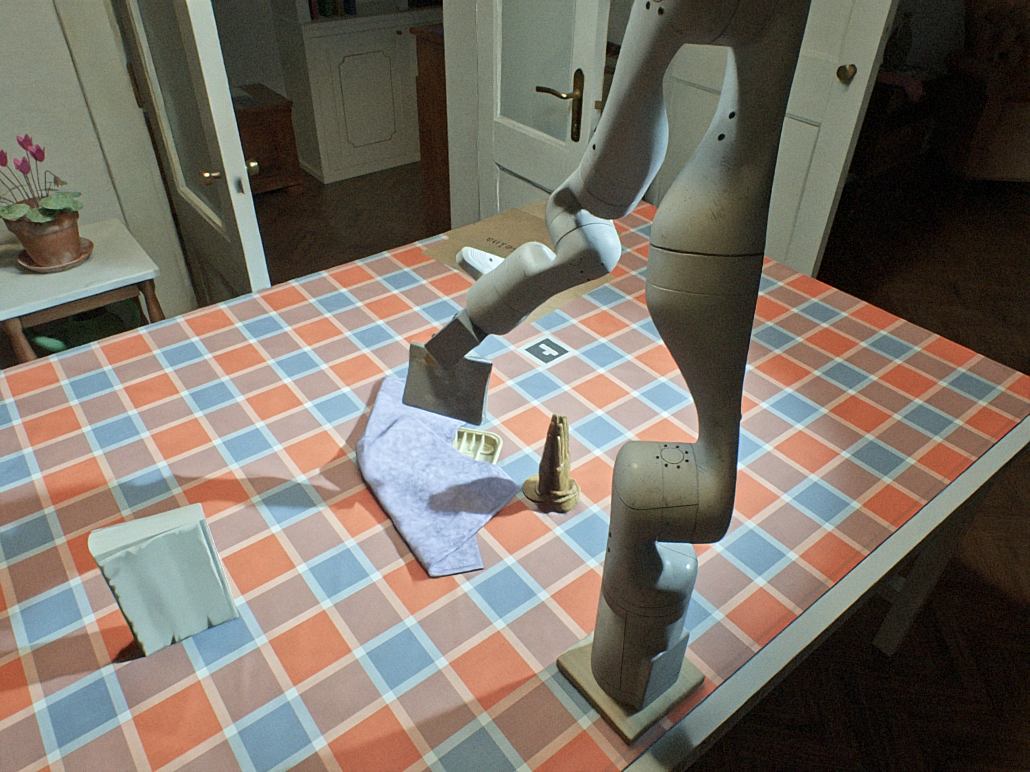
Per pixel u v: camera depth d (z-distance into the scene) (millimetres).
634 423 1215
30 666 849
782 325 1466
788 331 1449
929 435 1203
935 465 1146
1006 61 4016
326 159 4046
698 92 2665
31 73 1630
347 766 764
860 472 1130
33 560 971
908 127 3704
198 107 1449
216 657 862
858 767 1577
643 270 1641
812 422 1225
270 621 902
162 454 1138
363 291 1547
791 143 2422
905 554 1007
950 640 1830
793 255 2562
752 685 848
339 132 4016
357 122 4054
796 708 1681
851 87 2191
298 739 786
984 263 3462
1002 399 1284
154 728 793
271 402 1244
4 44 1576
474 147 2583
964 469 1140
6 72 1601
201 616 876
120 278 1615
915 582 1630
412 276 1602
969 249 3577
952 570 2006
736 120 553
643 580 681
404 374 1314
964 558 2040
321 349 1373
